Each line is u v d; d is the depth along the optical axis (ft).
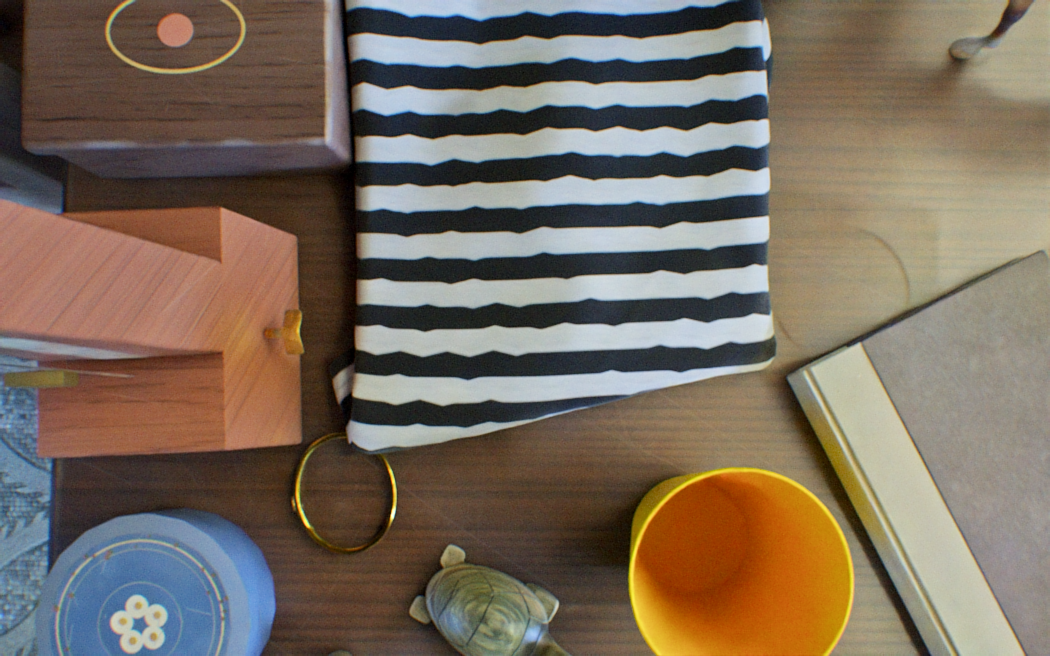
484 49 1.487
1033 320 1.472
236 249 1.356
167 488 1.539
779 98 1.580
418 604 1.509
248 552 1.484
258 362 1.401
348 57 1.483
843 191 1.569
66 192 1.570
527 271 1.465
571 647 1.520
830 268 1.560
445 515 1.534
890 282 1.558
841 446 1.461
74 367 1.306
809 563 1.226
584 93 1.459
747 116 1.469
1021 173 1.570
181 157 1.439
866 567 1.527
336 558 1.530
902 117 1.577
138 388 1.303
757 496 1.346
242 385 1.352
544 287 1.458
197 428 1.300
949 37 1.586
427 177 1.485
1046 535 1.449
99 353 1.202
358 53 1.439
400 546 1.531
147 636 1.380
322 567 1.529
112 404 1.302
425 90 1.484
